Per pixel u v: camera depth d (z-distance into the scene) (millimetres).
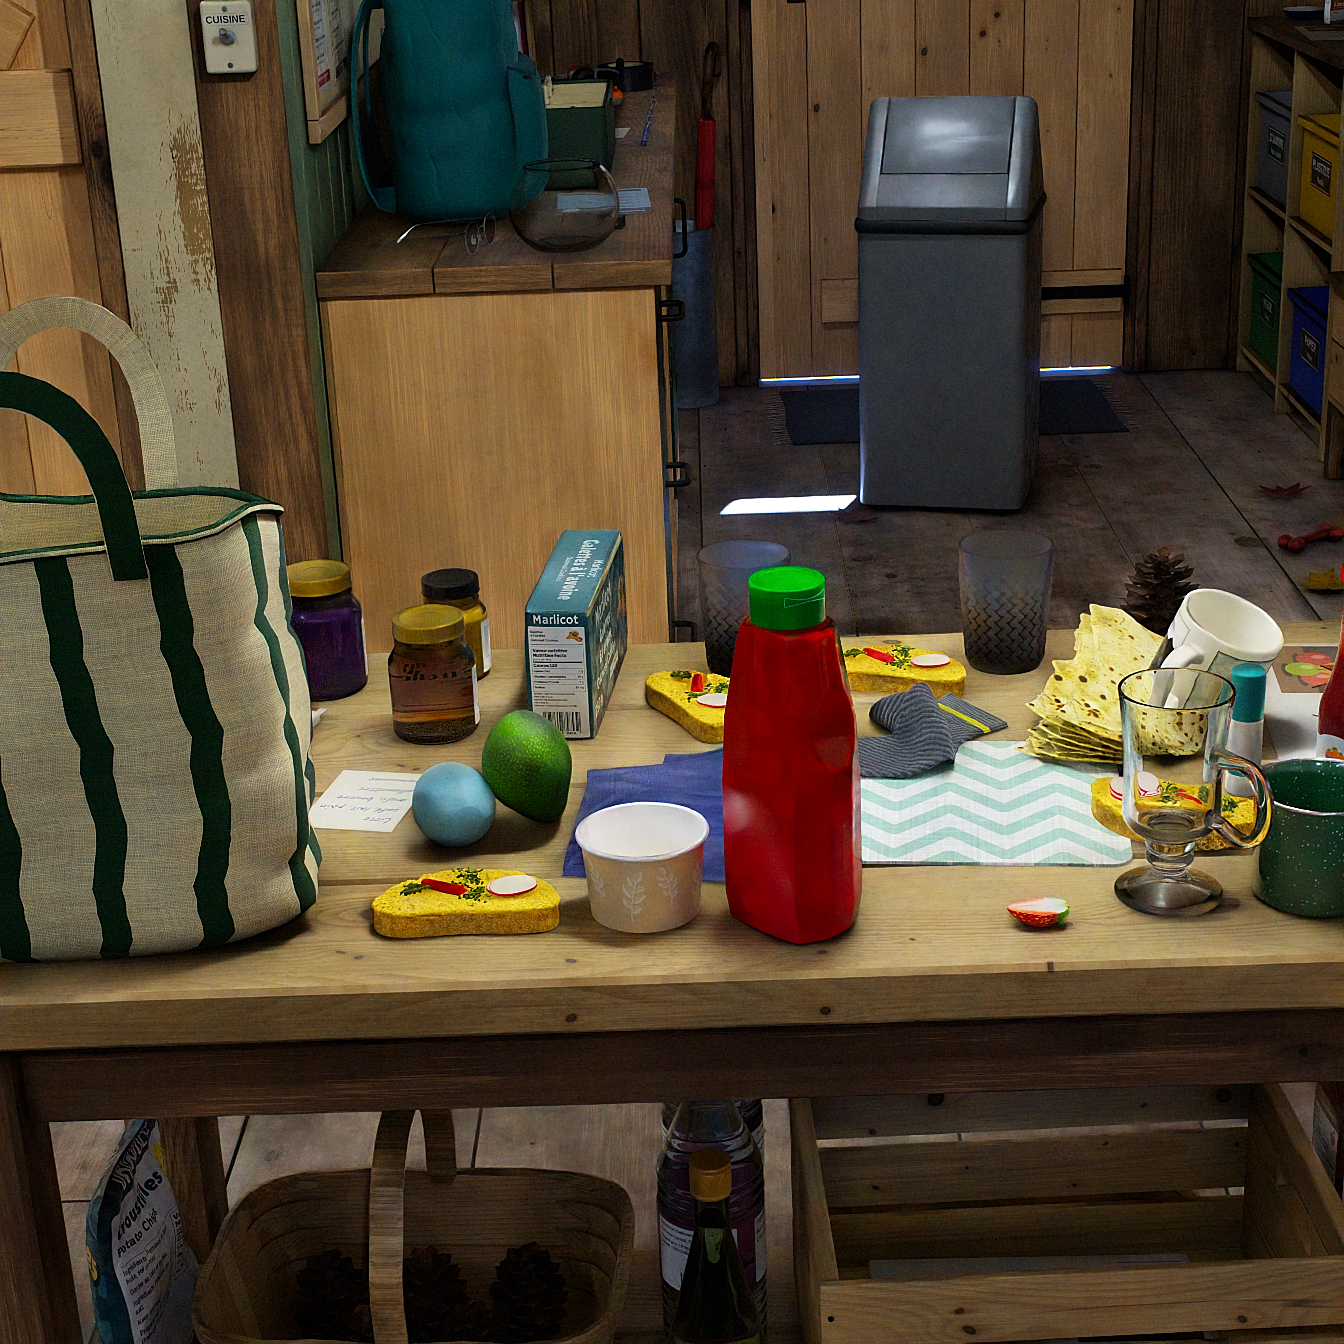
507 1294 1994
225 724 1487
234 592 1461
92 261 3033
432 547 3235
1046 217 5917
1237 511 4919
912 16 5740
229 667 1476
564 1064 1582
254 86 2872
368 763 1836
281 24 2917
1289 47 5728
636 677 1989
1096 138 5846
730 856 1543
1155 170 5875
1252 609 1809
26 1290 1625
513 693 1965
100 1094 1591
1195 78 5793
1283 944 1501
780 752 1481
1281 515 4883
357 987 1497
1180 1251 2102
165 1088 1589
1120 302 5976
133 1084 1588
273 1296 2039
